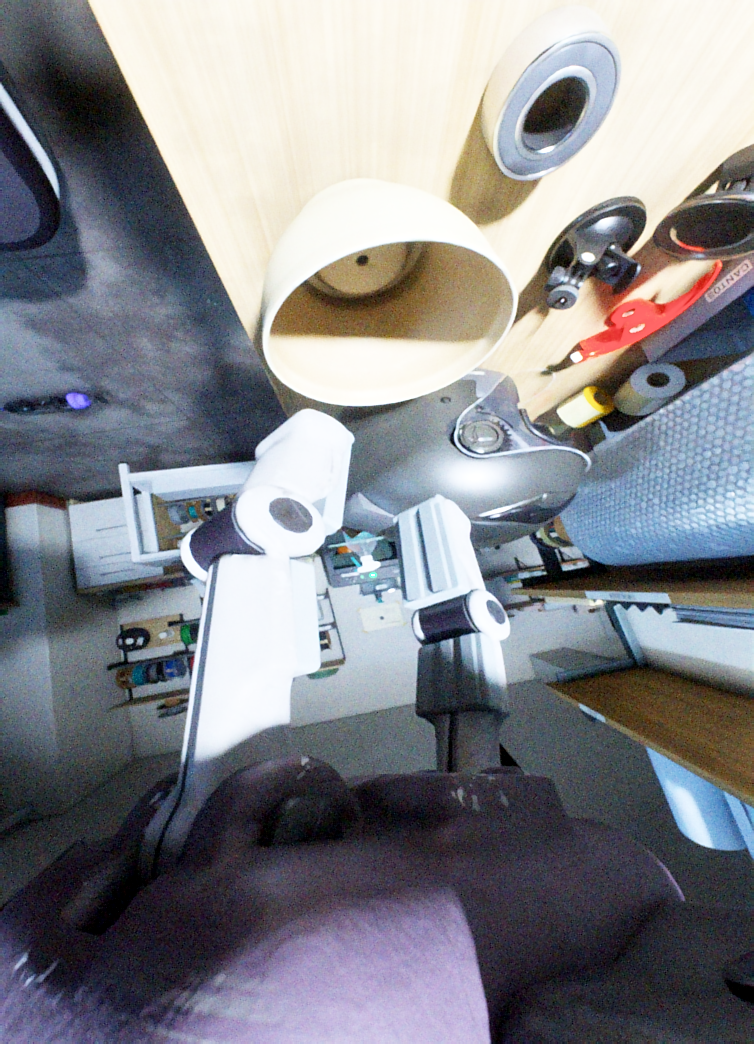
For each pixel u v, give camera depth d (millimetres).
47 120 712
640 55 192
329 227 184
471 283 266
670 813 1219
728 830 582
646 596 476
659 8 176
